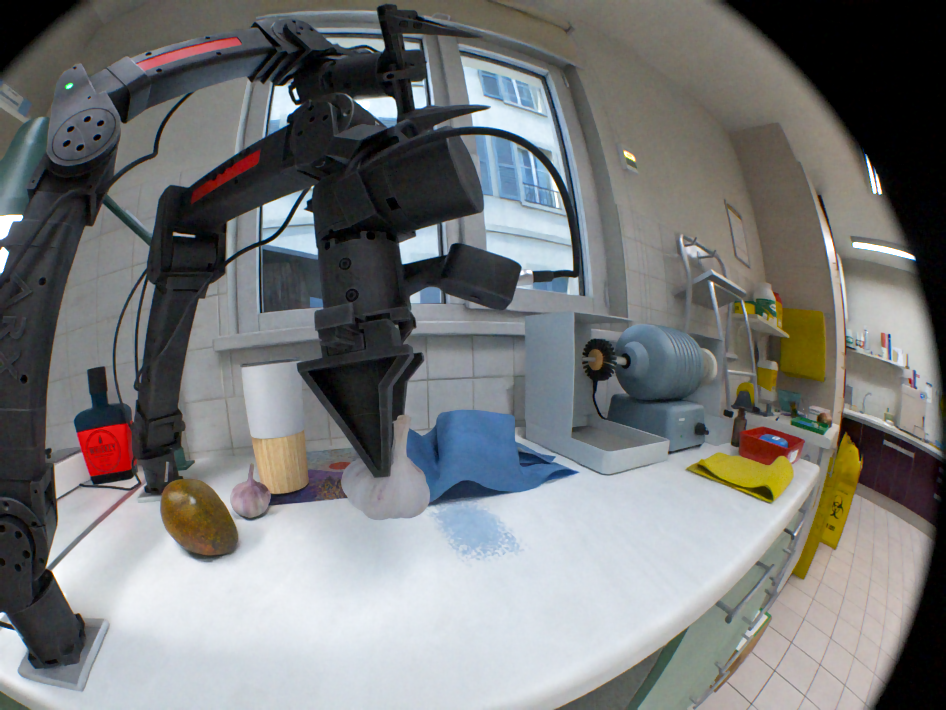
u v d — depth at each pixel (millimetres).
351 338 161
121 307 536
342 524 386
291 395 442
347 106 153
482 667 184
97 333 532
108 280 509
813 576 770
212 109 453
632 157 674
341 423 198
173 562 294
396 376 180
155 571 274
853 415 1142
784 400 925
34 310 107
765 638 672
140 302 329
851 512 950
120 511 399
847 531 826
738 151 761
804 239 615
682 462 493
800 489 293
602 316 516
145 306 553
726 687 590
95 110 73
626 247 763
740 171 827
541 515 378
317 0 347
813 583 729
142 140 425
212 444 661
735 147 764
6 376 99
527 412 681
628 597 220
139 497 433
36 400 123
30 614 106
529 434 681
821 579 705
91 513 382
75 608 190
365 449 209
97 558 275
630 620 196
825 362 722
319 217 189
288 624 227
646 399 589
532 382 649
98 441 489
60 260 113
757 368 1103
